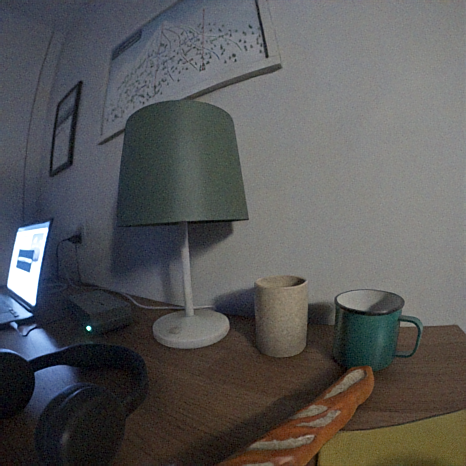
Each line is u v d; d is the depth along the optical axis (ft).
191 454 0.426
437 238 0.913
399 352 0.663
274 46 1.219
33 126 3.364
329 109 1.166
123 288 2.162
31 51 2.939
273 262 1.390
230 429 0.520
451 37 0.693
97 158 2.343
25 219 3.360
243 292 1.500
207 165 0.942
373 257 1.099
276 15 1.251
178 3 1.658
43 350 0.873
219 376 0.801
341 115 1.135
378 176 1.065
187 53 1.607
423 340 0.778
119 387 0.700
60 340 1.010
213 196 0.942
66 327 1.189
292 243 1.327
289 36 1.228
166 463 0.390
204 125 0.953
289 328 0.897
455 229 0.857
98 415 0.363
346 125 1.127
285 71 1.272
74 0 2.668
